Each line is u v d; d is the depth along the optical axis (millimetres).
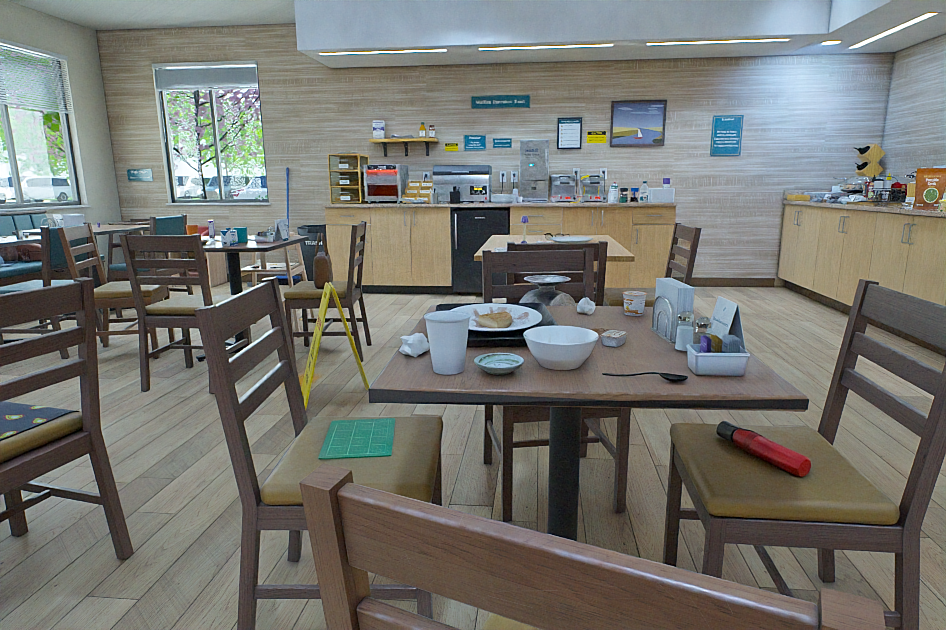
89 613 1611
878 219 4511
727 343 1142
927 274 3931
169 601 1656
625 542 1910
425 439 1573
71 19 6145
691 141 6202
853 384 1517
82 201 6504
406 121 6452
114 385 3445
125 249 3162
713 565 1309
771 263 6388
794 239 5993
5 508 2140
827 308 5359
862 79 5915
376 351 4100
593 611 433
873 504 1247
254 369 3722
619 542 1910
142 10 5848
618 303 3408
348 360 3897
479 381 1121
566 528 1503
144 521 2050
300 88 6490
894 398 1347
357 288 4136
